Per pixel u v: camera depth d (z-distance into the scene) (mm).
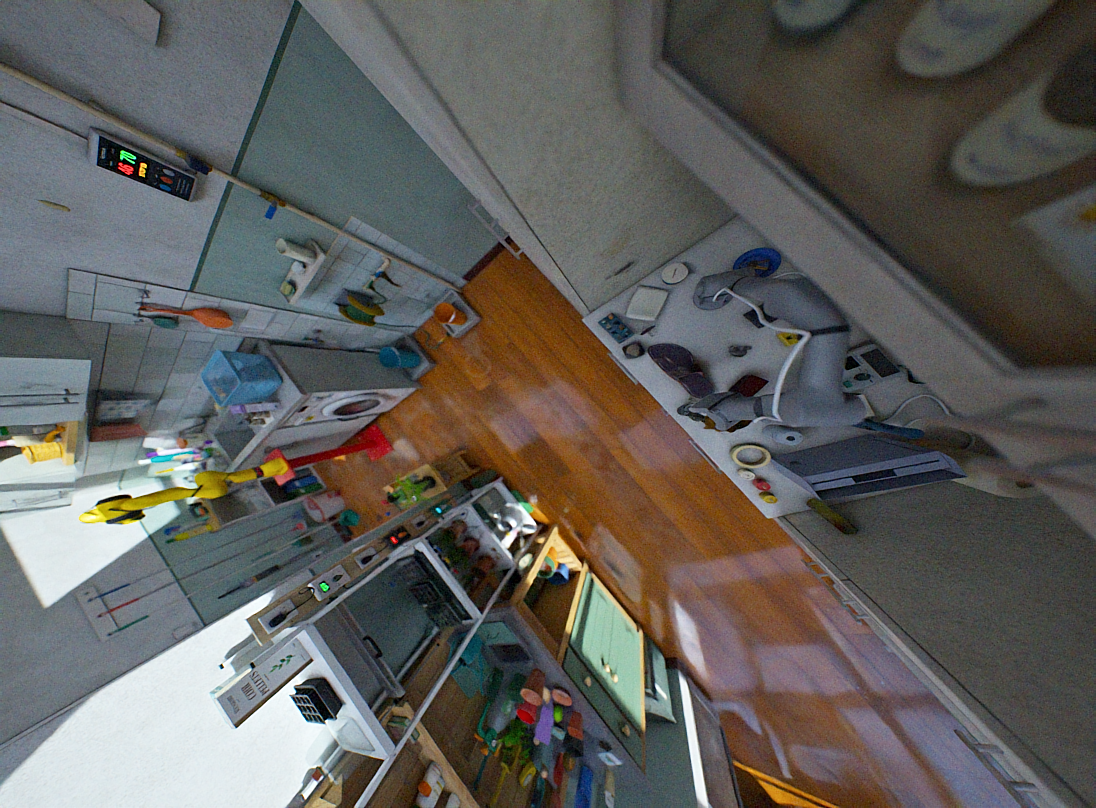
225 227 979
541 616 1659
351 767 918
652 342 790
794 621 1569
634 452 1726
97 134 665
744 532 1574
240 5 611
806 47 197
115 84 629
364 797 738
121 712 748
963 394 198
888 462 530
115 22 566
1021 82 167
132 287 1011
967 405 202
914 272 174
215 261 1065
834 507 696
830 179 205
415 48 167
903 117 186
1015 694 315
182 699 821
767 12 200
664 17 174
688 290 730
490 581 1798
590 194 356
